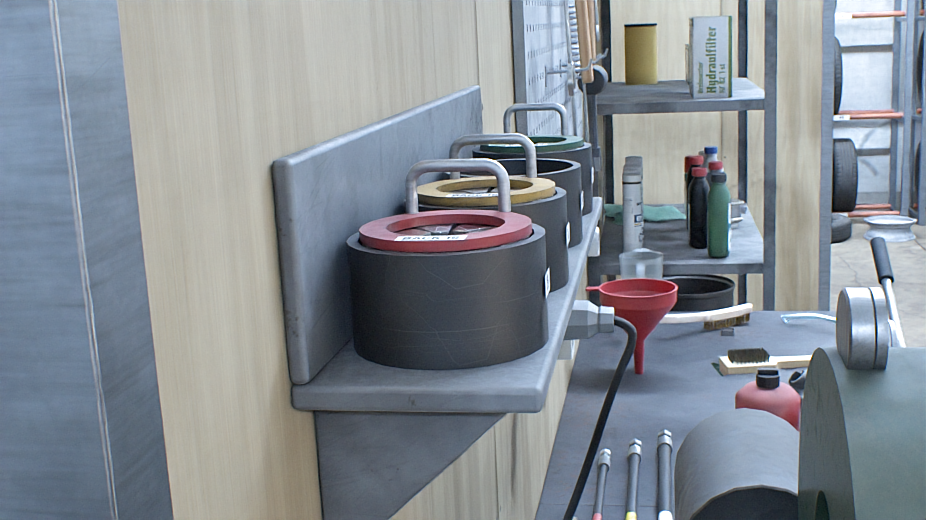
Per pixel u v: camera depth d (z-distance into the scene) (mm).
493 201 760
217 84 513
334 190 654
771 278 2956
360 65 758
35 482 407
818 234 4605
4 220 386
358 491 652
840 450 796
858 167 8993
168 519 450
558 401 2152
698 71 2937
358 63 753
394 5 857
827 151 4525
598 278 3036
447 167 695
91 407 396
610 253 3167
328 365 639
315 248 617
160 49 454
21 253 388
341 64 713
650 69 3669
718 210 3002
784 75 4493
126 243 417
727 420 1302
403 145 830
